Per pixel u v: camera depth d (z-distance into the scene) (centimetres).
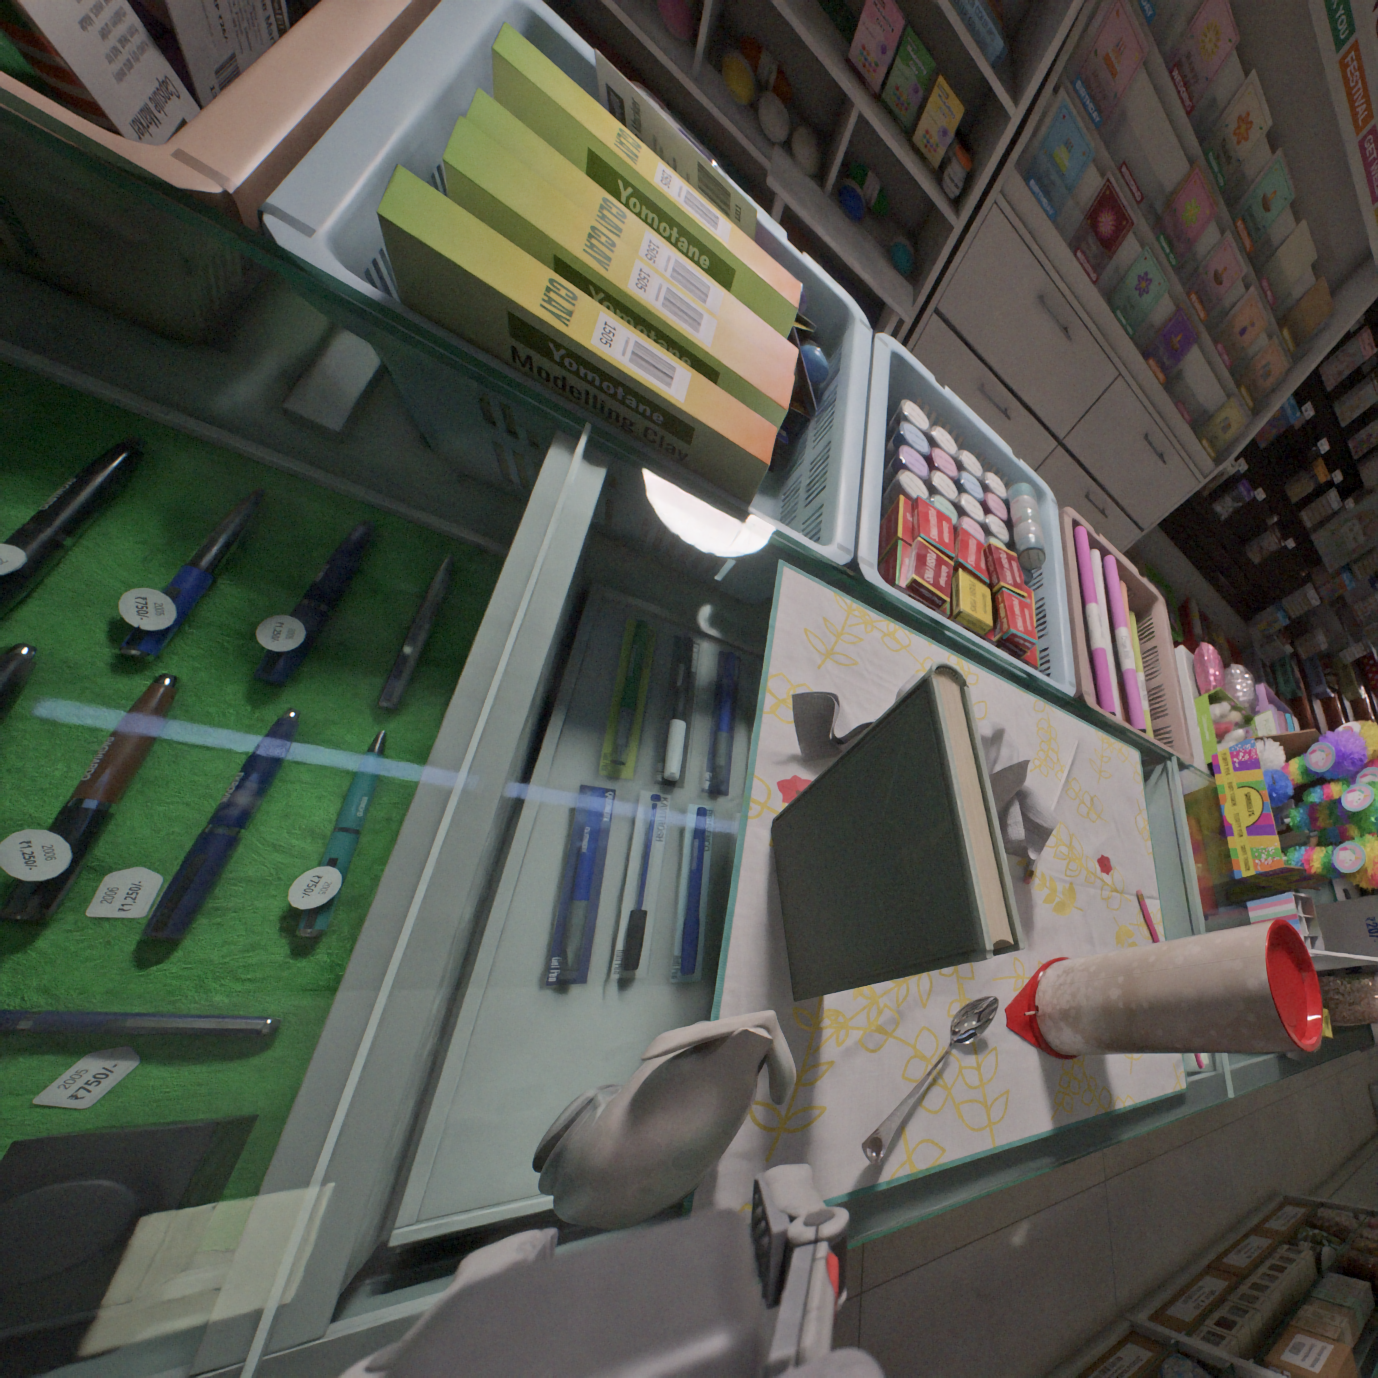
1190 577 315.6
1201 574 311.9
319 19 30.7
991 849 21.0
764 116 126.8
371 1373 7.1
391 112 32.0
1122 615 90.2
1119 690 89.0
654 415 35.5
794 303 44.9
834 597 43.5
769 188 157.3
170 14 26.6
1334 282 189.1
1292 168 162.2
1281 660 382.5
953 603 60.6
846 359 58.1
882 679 44.8
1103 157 140.4
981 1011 41.2
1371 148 152.3
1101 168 142.2
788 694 38.0
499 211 30.8
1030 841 46.5
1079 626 77.5
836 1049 33.3
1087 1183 154.2
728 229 41.7
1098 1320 143.0
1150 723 97.8
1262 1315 146.6
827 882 28.4
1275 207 160.7
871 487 53.5
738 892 31.8
